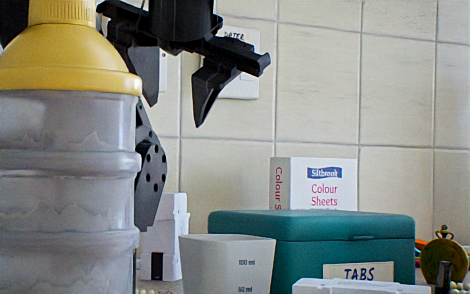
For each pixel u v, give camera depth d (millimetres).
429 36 1339
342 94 1244
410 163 1318
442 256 981
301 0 1203
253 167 1157
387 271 871
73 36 432
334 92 1236
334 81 1236
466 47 1384
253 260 700
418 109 1327
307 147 1209
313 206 1094
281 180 1086
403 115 1310
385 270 869
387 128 1292
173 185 1088
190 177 1102
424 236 1333
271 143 1174
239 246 695
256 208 1160
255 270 702
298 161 1082
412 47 1320
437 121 1349
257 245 701
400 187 1306
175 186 1090
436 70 1348
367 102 1270
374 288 645
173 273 949
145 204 639
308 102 1210
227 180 1134
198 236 751
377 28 1281
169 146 1085
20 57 428
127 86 432
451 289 945
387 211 1291
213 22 824
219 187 1127
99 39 440
